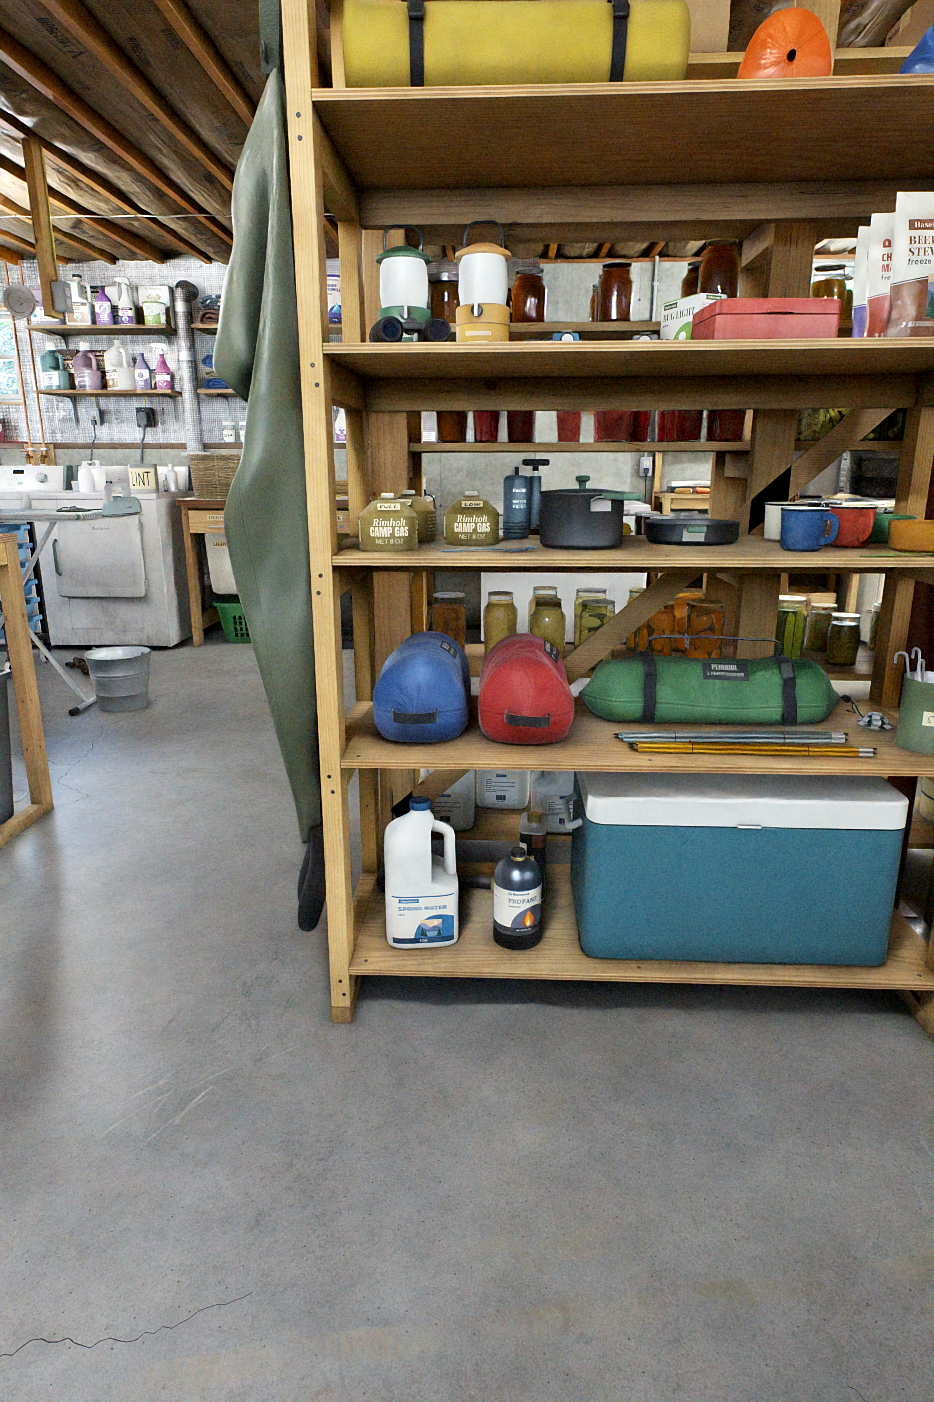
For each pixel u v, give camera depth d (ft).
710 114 4.361
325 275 4.544
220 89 9.340
